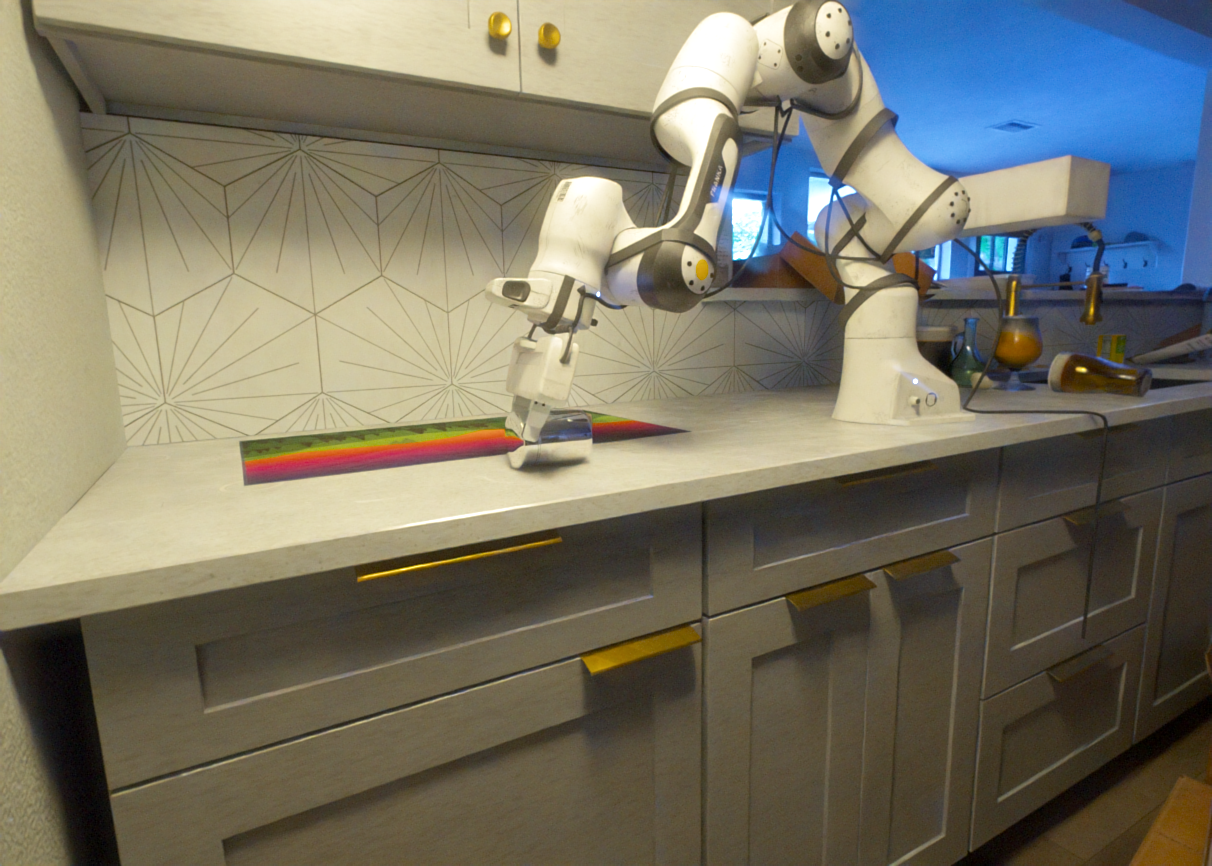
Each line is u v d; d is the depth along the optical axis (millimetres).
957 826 1147
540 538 650
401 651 623
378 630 609
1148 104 4254
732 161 789
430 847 666
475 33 890
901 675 1017
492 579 652
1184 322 2734
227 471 822
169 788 536
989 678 1131
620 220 796
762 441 934
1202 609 1567
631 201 1404
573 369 698
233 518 608
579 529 692
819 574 885
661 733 787
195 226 1034
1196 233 2956
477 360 1287
